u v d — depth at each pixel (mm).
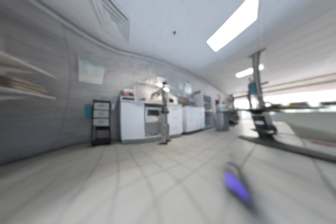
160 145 1586
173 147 1431
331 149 1511
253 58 2500
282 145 1254
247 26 1801
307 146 1485
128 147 1376
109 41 1852
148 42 1935
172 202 425
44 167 929
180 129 2329
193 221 383
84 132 1504
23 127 1295
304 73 4358
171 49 2251
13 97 1176
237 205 459
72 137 1429
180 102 2769
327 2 1920
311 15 2021
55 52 1503
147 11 1385
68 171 766
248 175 640
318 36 2530
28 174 890
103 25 1585
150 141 1897
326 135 1980
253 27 1847
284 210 511
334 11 2097
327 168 978
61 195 579
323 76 4920
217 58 2476
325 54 3283
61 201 547
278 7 1717
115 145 1395
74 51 1602
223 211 425
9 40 1386
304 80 5092
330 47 3017
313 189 689
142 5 1342
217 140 1459
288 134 2143
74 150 1180
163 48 2201
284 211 507
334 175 896
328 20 2224
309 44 2700
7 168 1106
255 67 2434
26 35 1443
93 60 1718
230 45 2068
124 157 949
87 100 1583
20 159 1265
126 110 1641
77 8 1516
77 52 1618
